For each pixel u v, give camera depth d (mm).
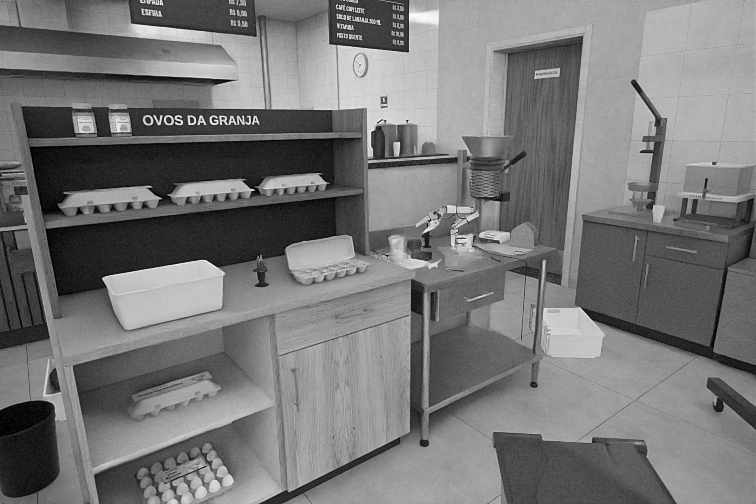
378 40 4526
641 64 3498
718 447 2153
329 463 1874
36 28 5158
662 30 3353
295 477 1785
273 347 1641
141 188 1624
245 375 1877
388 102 5878
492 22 4477
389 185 2481
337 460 1896
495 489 1921
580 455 1305
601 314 3500
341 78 6604
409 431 2122
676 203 3461
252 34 3813
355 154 2082
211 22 3613
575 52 4103
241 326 1847
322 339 1735
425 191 2641
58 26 5309
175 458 1899
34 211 1383
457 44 4857
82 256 1692
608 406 2475
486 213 2988
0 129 5491
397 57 5613
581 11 3790
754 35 2953
